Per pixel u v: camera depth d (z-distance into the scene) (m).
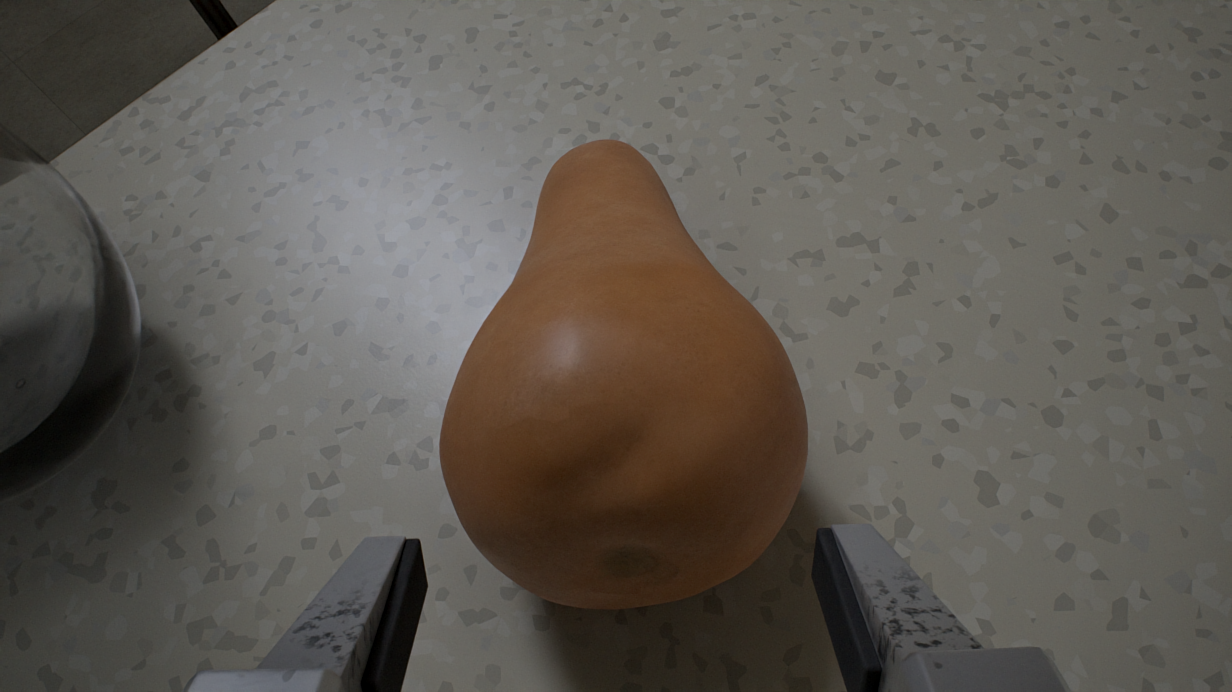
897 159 0.224
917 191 0.218
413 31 0.269
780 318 0.204
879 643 0.091
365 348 0.211
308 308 0.219
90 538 0.193
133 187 0.248
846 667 0.098
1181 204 0.208
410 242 0.227
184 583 0.186
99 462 0.203
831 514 0.179
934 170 0.221
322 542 0.187
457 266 0.221
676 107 0.241
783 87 0.241
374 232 0.230
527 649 0.172
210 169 0.248
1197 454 0.177
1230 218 0.205
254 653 0.177
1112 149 0.218
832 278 0.208
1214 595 0.163
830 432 0.188
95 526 0.195
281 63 0.268
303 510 0.192
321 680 0.079
